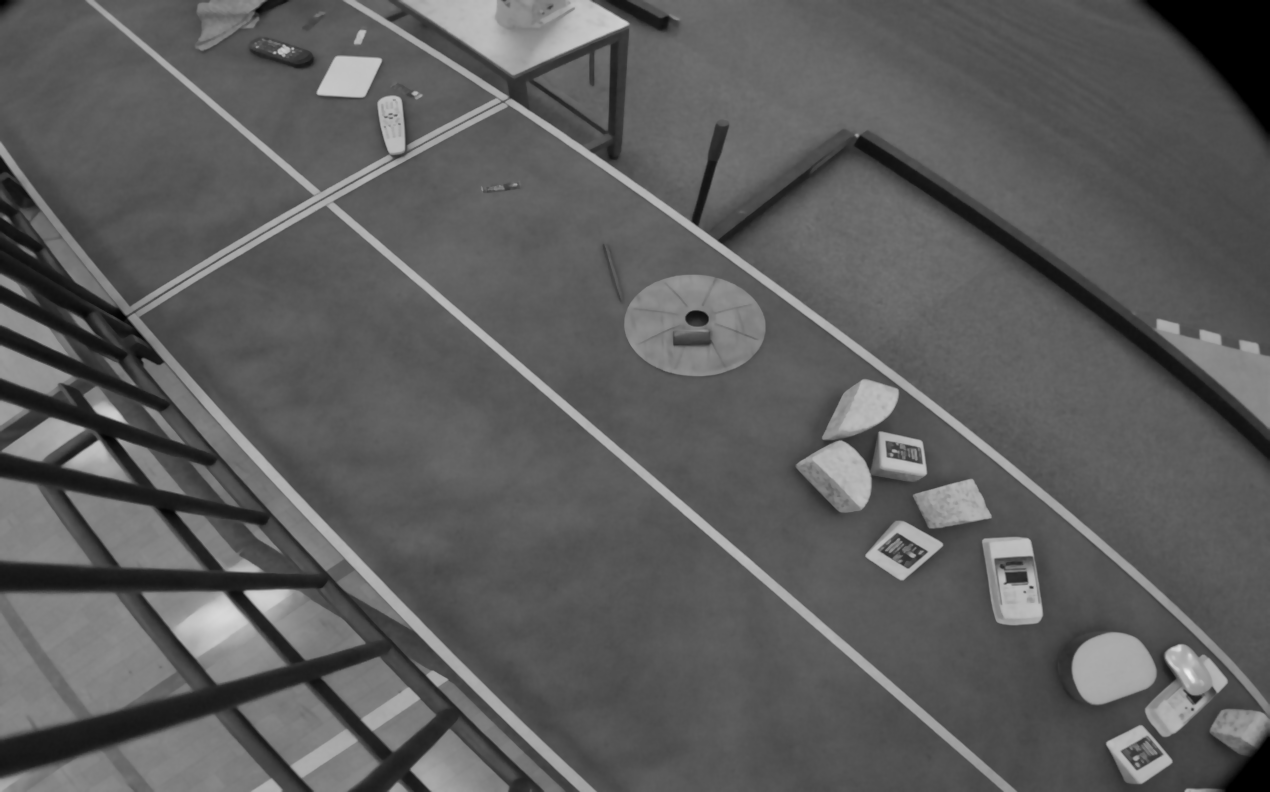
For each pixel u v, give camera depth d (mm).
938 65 2470
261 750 696
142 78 1514
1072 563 1092
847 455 1071
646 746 1022
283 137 1425
